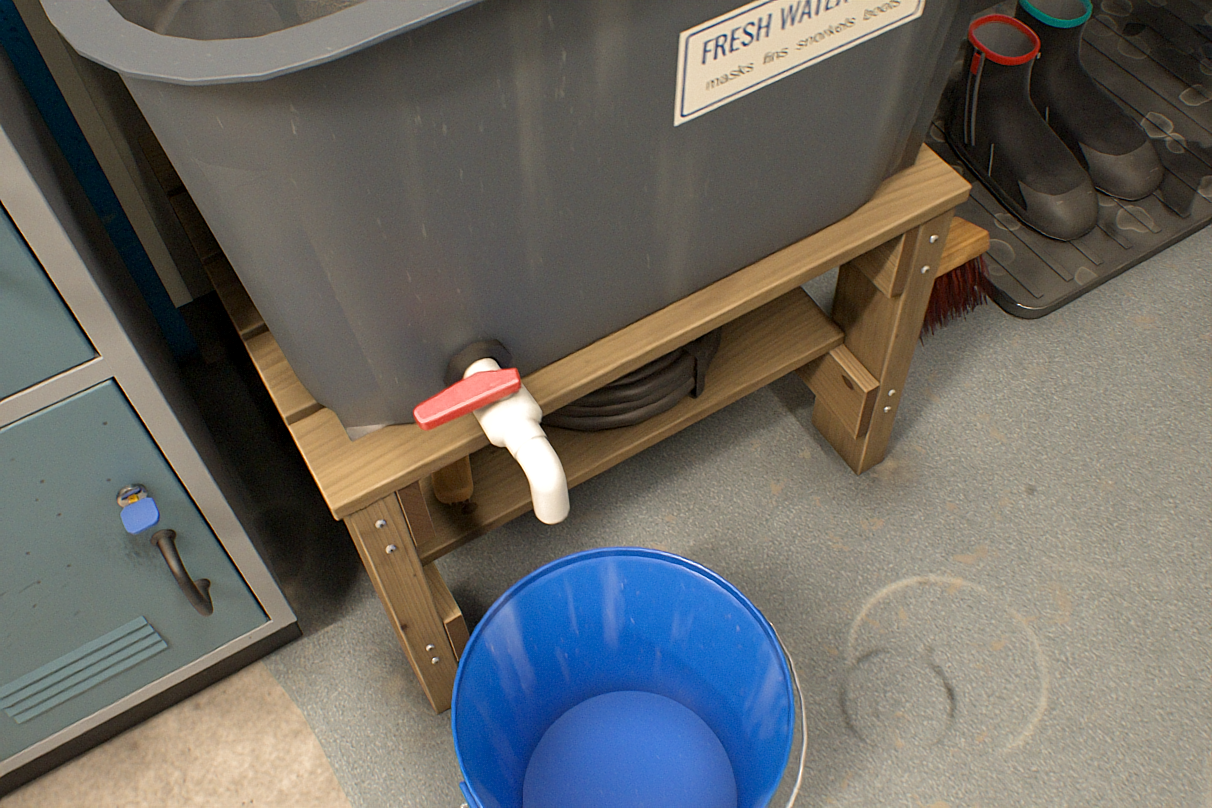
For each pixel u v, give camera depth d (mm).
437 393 841
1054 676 1177
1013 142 1503
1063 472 1312
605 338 908
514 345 845
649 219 814
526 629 1026
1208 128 1606
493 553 1289
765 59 744
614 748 1149
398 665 1218
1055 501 1291
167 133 619
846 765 1136
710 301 924
